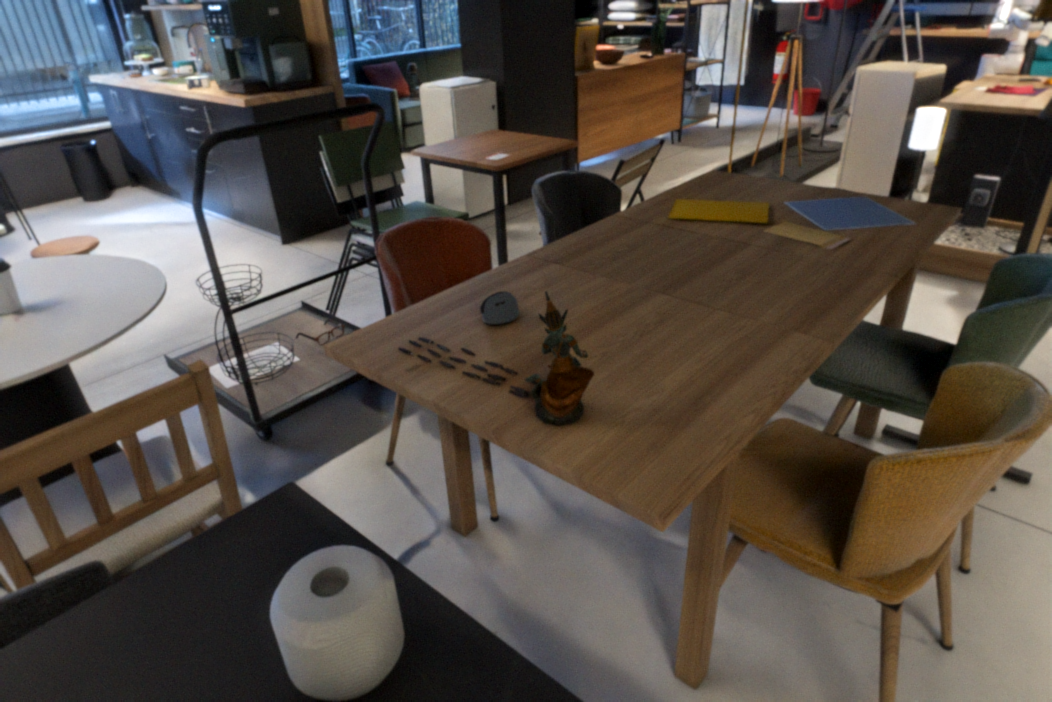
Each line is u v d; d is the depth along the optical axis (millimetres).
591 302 1687
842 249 1929
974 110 3948
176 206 5275
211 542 647
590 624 1751
